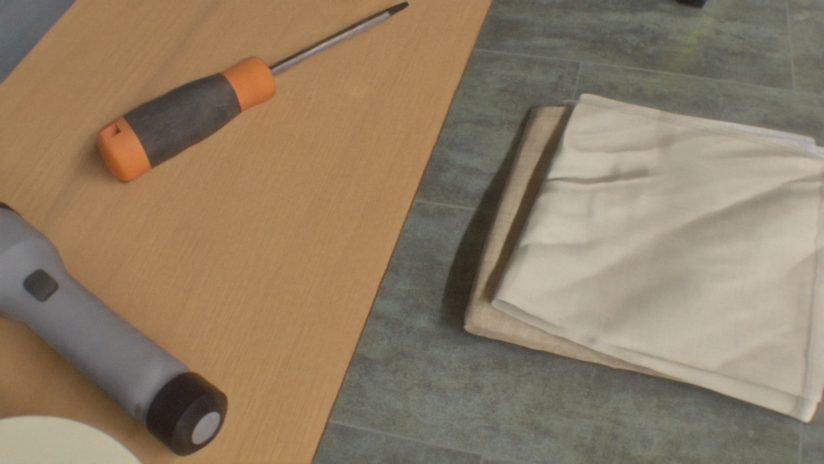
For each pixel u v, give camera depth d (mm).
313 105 453
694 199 364
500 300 337
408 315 353
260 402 332
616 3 491
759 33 461
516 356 335
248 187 415
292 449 317
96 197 423
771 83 431
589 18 482
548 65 456
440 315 352
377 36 490
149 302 372
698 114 419
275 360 345
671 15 479
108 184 428
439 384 330
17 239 349
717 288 331
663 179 374
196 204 411
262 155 430
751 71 439
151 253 392
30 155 452
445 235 381
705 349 313
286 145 433
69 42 528
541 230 351
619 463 299
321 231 391
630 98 431
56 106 481
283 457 315
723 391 307
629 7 487
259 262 382
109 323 326
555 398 320
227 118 438
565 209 363
